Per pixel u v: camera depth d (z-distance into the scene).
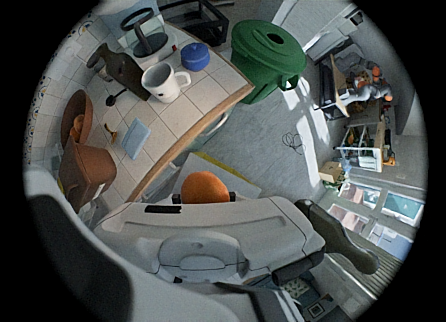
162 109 0.286
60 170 0.108
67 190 0.095
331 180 1.210
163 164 0.303
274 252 0.056
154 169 0.300
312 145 1.367
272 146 1.285
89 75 0.185
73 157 0.120
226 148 1.222
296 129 1.309
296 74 0.539
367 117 1.001
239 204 0.115
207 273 0.058
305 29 0.520
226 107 0.311
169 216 0.090
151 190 0.686
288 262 0.054
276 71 0.517
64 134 0.161
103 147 0.265
